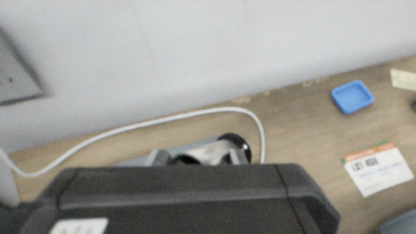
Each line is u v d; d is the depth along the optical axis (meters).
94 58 0.425
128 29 0.410
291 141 0.599
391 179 0.614
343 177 0.594
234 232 0.079
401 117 0.685
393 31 0.679
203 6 0.429
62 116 0.485
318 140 0.614
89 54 0.417
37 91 0.397
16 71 0.363
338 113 0.651
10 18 0.341
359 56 0.704
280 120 0.612
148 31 0.425
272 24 0.511
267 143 0.586
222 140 0.182
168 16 0.419
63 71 0.421
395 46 0.735
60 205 0.081
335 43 0.626
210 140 0.527
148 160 0.138
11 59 0.349
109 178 0.092
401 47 0.750
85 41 0.399
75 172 0.093
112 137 0.524
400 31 0.690
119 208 0.083
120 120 0.548
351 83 0.666
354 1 0.548
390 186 0.610
